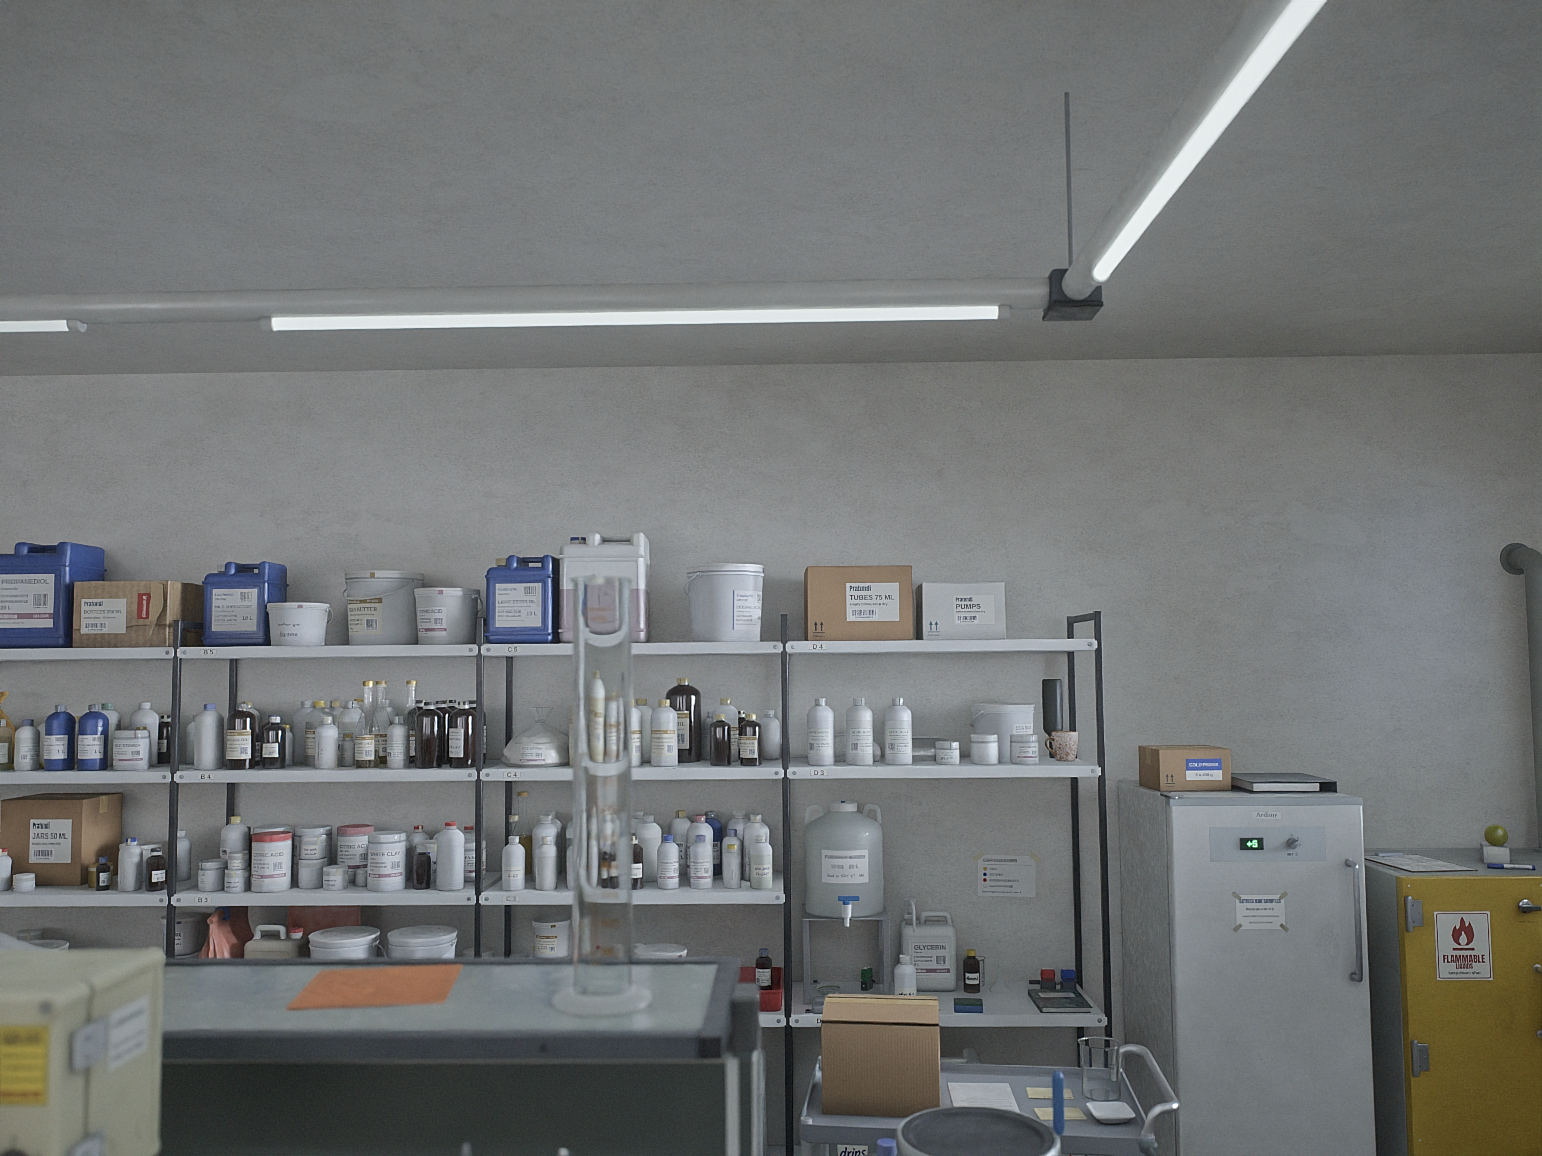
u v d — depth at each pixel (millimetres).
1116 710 4439
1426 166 2788
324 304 2396
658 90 2390
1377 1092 3939
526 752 4077
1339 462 4478
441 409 4578
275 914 4468
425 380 4587
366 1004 1370
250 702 4423
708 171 2782
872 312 2384
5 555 4245
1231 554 4466
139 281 3527
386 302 2393
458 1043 1240
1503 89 2416
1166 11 2117
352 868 4229
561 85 2366
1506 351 4458
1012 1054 4367
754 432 4541
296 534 4560
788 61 2280
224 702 4525
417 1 2065
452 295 2390
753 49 2235
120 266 3396
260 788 4500
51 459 4604
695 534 4522
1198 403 4506
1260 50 1378
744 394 4552
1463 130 2601
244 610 4230
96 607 4191
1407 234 3231
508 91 2389
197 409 4602
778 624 4491
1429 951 3745
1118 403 4514
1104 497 4492
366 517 4558
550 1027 1280
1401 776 4397
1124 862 4316
